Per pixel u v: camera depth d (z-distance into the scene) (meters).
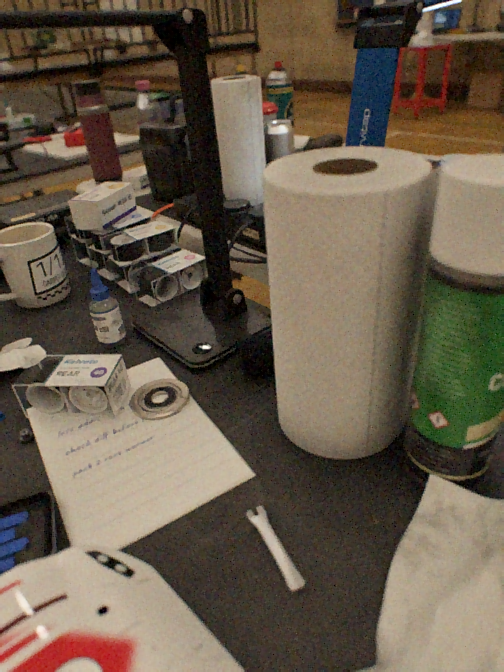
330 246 0.303
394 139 4.576
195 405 0.480
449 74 6.129
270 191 0.315
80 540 0.363
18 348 0.585
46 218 0.844
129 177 1.147
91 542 0.360
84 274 0.765
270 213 0.325
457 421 0.332
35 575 0.295
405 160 0.328
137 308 0.658
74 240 0.895
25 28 0.355
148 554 0.349
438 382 0.325
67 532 0.369
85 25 0.378
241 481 0.397
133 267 0.725
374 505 0.368
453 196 0.265
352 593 0.314
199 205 0.543
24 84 4.881
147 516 0.376
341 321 0.332
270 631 0.299
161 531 0.364
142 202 1.056
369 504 0.370
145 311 0.620
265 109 1.081
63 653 0.259
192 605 0.316
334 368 0.355
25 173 1.374
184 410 0.475
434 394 0.332
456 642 0.271
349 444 0.396
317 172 0.321
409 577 0.318
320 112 6.122
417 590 0.311
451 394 0.322
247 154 0.917
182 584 0.328
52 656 0.258
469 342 0.297
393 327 0.343
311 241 0.307
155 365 0.542
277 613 0.308
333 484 0.388
